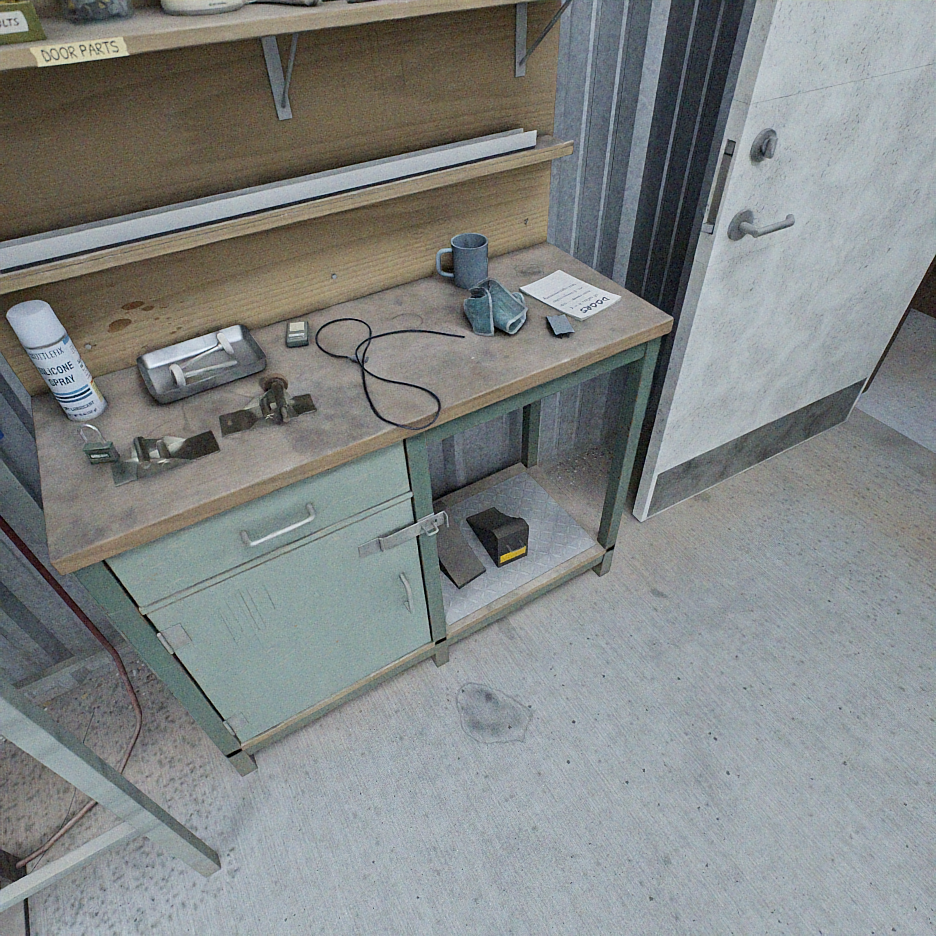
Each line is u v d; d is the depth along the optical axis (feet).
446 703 5.192
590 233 5.453
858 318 6.062
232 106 3.275
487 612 5.291
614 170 5.167
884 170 4.777
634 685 5.256
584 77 4.504
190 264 3.645
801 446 7.335
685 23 4.670
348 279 4.239
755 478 6.977
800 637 5.534
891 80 4.189
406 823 4.543
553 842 4.426
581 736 4.961
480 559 5.665
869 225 5.146
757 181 4.156
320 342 3.966
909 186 5.080
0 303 3.267
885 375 8.288
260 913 4.174
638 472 7.102
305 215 3.521
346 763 4.864
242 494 3.065
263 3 2.826
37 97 2.854
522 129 4.167
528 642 5.579
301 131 3.523
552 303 4.211
